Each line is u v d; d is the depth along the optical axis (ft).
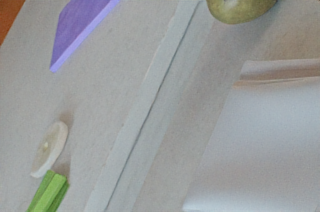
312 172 1.205
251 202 1.372
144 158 2.579
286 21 1.969
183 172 2.003
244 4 1.972
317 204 1.131
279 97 1.456
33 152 3.170
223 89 2.064
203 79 2.198
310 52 1.793
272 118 1.469
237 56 2.097
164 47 2.640
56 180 2.667
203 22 2.763
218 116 2.007
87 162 2.603
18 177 3.165
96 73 3.023
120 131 2.519
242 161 1.545
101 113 2.739
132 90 2.608
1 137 3.740
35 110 3.476
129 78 2.692
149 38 2.738
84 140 2.739
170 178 2.045
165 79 2.651
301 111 1.346
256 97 1.580
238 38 2.150
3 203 3.155
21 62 4.229
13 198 3.076
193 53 2.727
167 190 2.023
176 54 2.685
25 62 4.146
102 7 3.340
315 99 1.302
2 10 10.146
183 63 2.699
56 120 3.134
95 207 2.442
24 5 5.067
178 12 2.685
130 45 2.866
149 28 2.794
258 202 1.341
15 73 4.211
